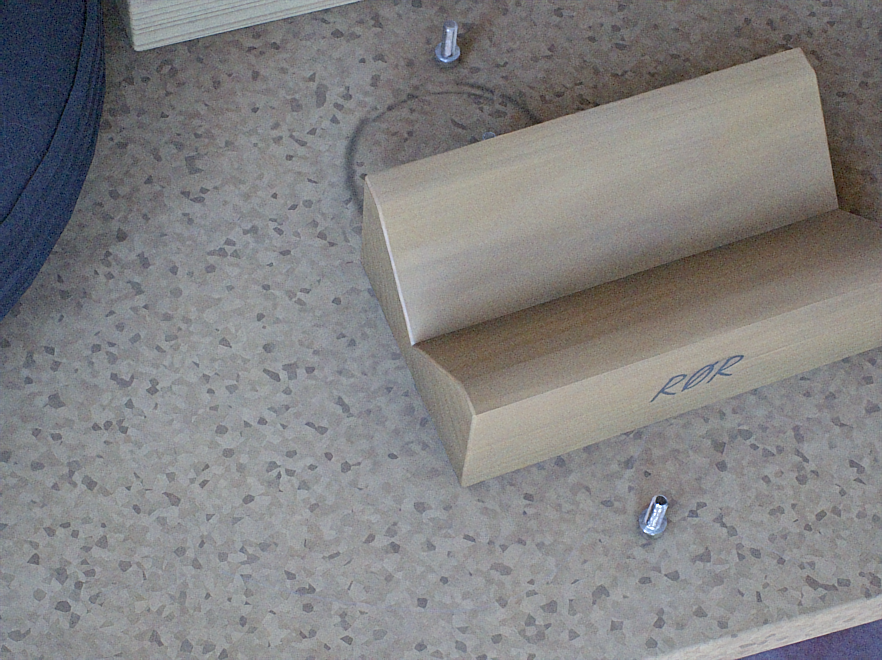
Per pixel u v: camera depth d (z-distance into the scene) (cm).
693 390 49.1
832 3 57.0
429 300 48.9
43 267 51.1
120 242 51.6
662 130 49.8
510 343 47.5
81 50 48.3
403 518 48.3
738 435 50.0
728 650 48.1
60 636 46.3
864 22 56.7
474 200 48.6
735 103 50.2
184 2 53.3
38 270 48.6
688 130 50.0
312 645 46.6
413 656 46.6
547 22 56.0
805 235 50.3
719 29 56.2
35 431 48.8
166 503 48.1
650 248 50.4
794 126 50.9
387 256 48.5
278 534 47.9
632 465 49.4
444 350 48.1
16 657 46.0
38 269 48.5
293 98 54.2
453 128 54.0
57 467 48.4
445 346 48.4
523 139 49.1
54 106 47.2
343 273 51.6
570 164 49.2
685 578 48.0
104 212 52.0
